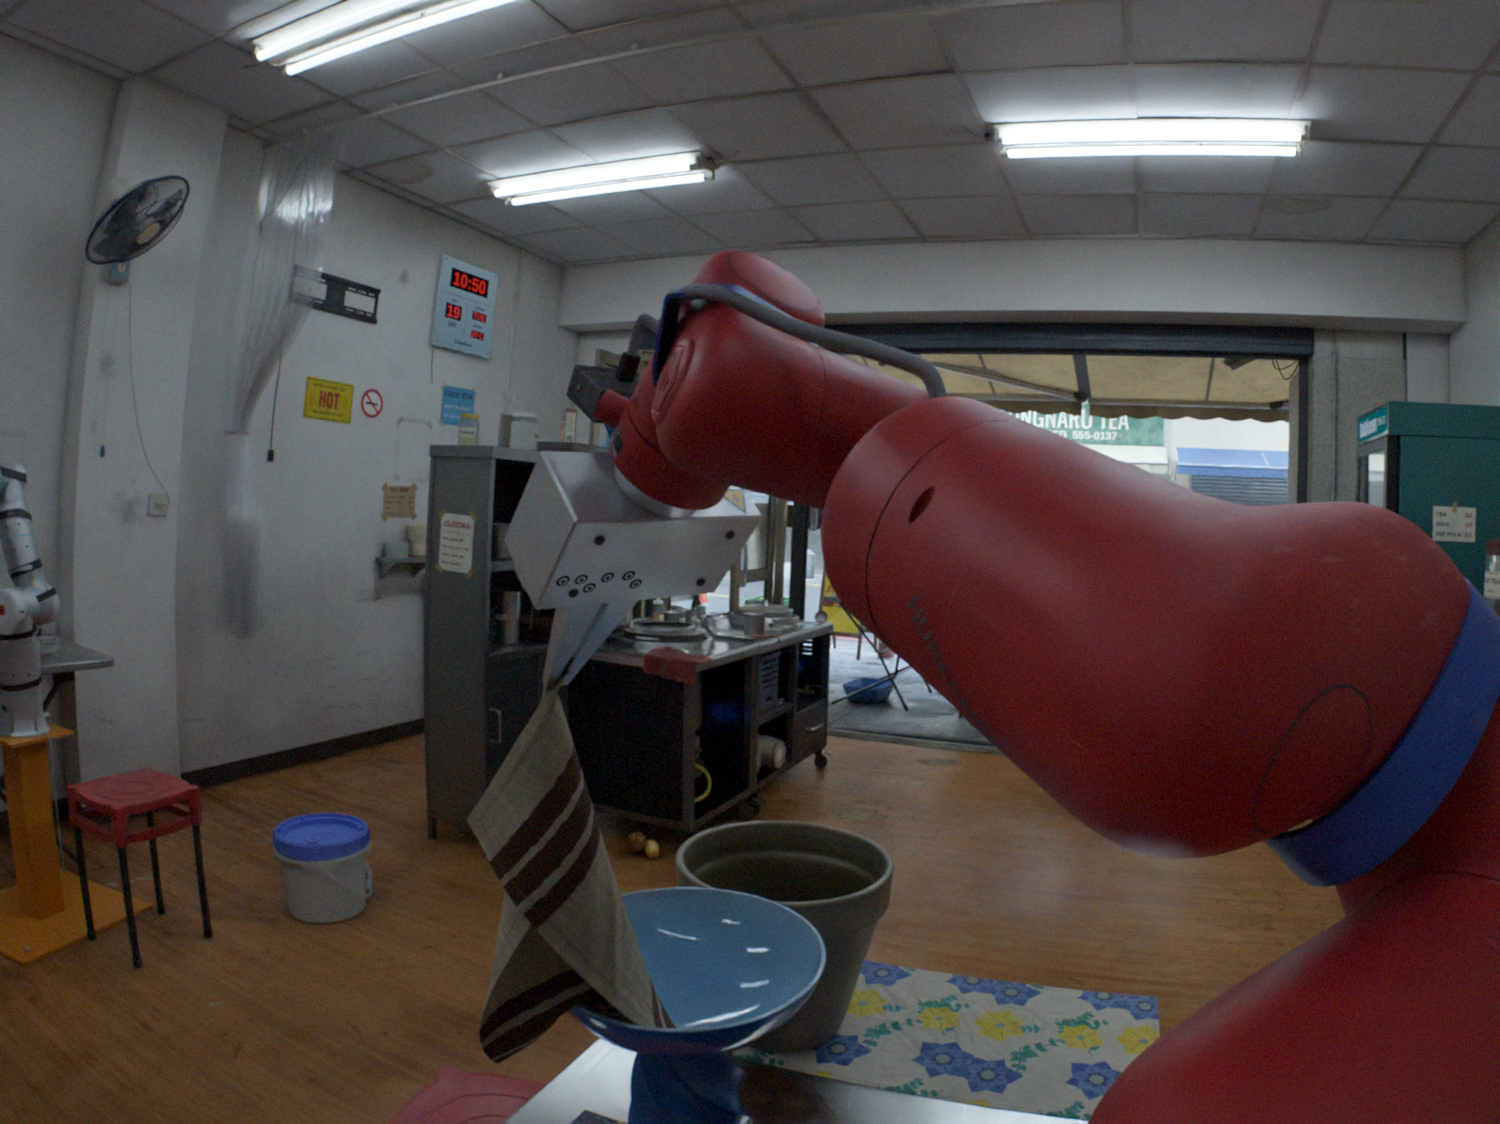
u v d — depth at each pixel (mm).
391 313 4116
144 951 1790
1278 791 168
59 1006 1439
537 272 5262
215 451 3157
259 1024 1641
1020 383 7483
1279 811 173
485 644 2938
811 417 381
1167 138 3121
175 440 2844
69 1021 1403
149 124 2568
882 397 409
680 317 428
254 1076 1452
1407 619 191
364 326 3946
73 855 2087
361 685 3989
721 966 767
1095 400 7717
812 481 397
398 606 4252
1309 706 166
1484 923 175
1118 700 170
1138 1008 980
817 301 460
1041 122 3225
